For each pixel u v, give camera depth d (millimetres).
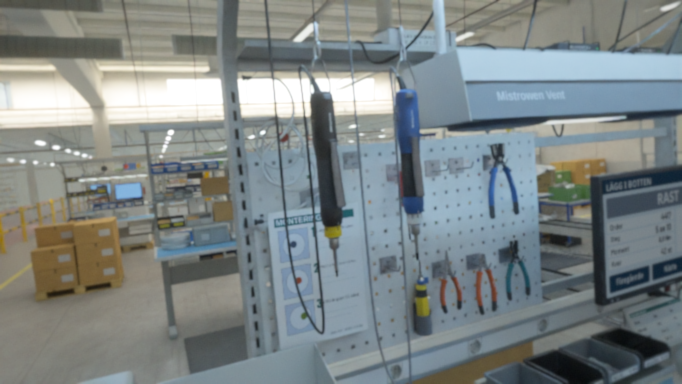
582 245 7331
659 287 1157
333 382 856
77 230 6865
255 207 924
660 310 1457
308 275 950
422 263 1102
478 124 678
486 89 635
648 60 800
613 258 1075
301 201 963
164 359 4210
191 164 5241
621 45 10932
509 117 645
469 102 618
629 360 1225
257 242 928
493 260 1197
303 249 943
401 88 681
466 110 620
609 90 742
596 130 11781
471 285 1169
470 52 636
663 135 1509
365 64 1015
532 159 1243
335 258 635
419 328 1067
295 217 933
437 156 1109
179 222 5105
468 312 1168
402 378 1085
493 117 631
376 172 1039
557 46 1170
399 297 1078
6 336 5235
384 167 1048
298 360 937
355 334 1031
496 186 1192
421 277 1066
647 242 1128
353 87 714
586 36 11759
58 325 5479
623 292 1095
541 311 1291
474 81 629
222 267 5218
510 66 660
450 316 1144
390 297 1067
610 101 738
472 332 1184
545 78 684
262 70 929
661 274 1157
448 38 1015
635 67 780
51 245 7070
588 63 732
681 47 1449
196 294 6343
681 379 1322
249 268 921
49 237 7054
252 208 921
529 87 670
